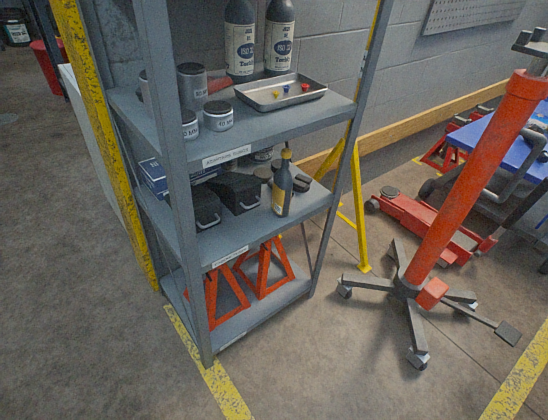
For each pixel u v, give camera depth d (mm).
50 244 1654
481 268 1736
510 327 1163
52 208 1850
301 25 1163
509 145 922
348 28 1315
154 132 711
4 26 3666
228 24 865
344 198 2107
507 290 1637
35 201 1884
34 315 1364
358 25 1340
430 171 2425
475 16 1852
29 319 1349
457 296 1427
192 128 679
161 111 535
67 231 1728
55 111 2718
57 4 782
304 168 1639
